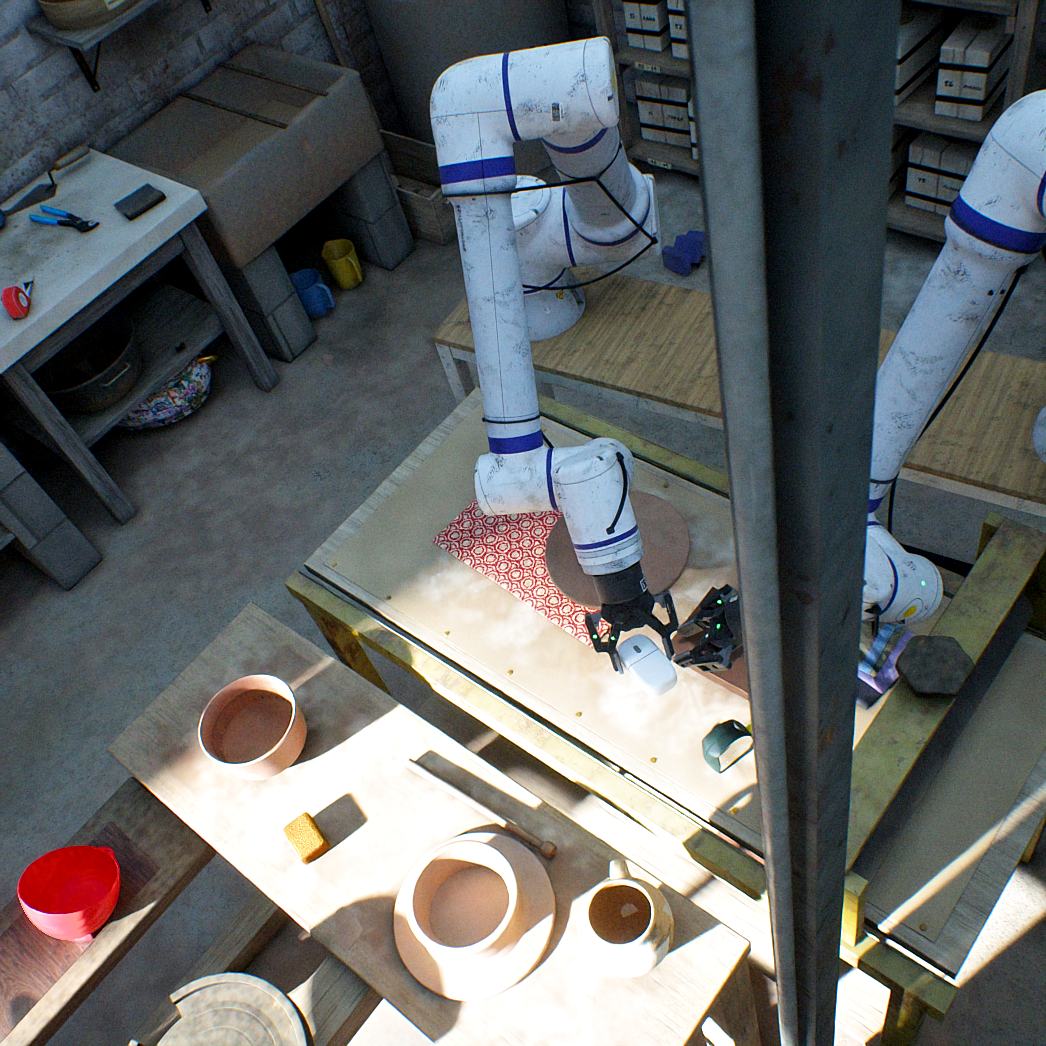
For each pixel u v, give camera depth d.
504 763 2.378
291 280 3.792
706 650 1.551
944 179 3.205
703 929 1.532
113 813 1.967
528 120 1.525
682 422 3.171
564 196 2.099
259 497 3.345
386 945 1.613
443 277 3.817
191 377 3.553
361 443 3.396
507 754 2.389
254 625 2.035
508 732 1.769
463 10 3.568
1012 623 1.565
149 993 2.458
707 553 1.872
